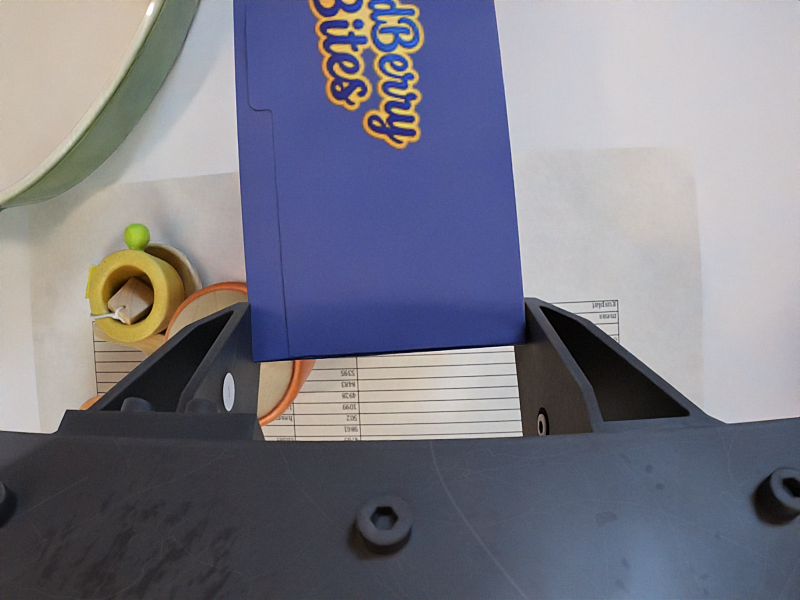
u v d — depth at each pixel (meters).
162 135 0.329
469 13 0.112
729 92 0.295
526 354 0.115
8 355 0.342
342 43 0.114
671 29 0.298
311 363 0.285
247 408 0.112
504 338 0.112
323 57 0.115
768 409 0.294
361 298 0.115
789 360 0.293
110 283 0.300
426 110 0.113
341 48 0.115
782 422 0.051
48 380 0.338
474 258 0.112
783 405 0.293
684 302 0.299
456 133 0.112
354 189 0.114
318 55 0.115
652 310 0.301
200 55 0.326
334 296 0.115
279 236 0.116
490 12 0.112
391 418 0.316
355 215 0.114
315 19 0.115
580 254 0.305
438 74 0.113
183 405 0.080
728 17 0.294
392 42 0.113
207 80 0.326
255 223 0.117
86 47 0.326
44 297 0.338
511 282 0.112
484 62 0.112
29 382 0.340
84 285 0.335
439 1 0.113
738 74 0.294
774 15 0.291
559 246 0.306
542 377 0.103
